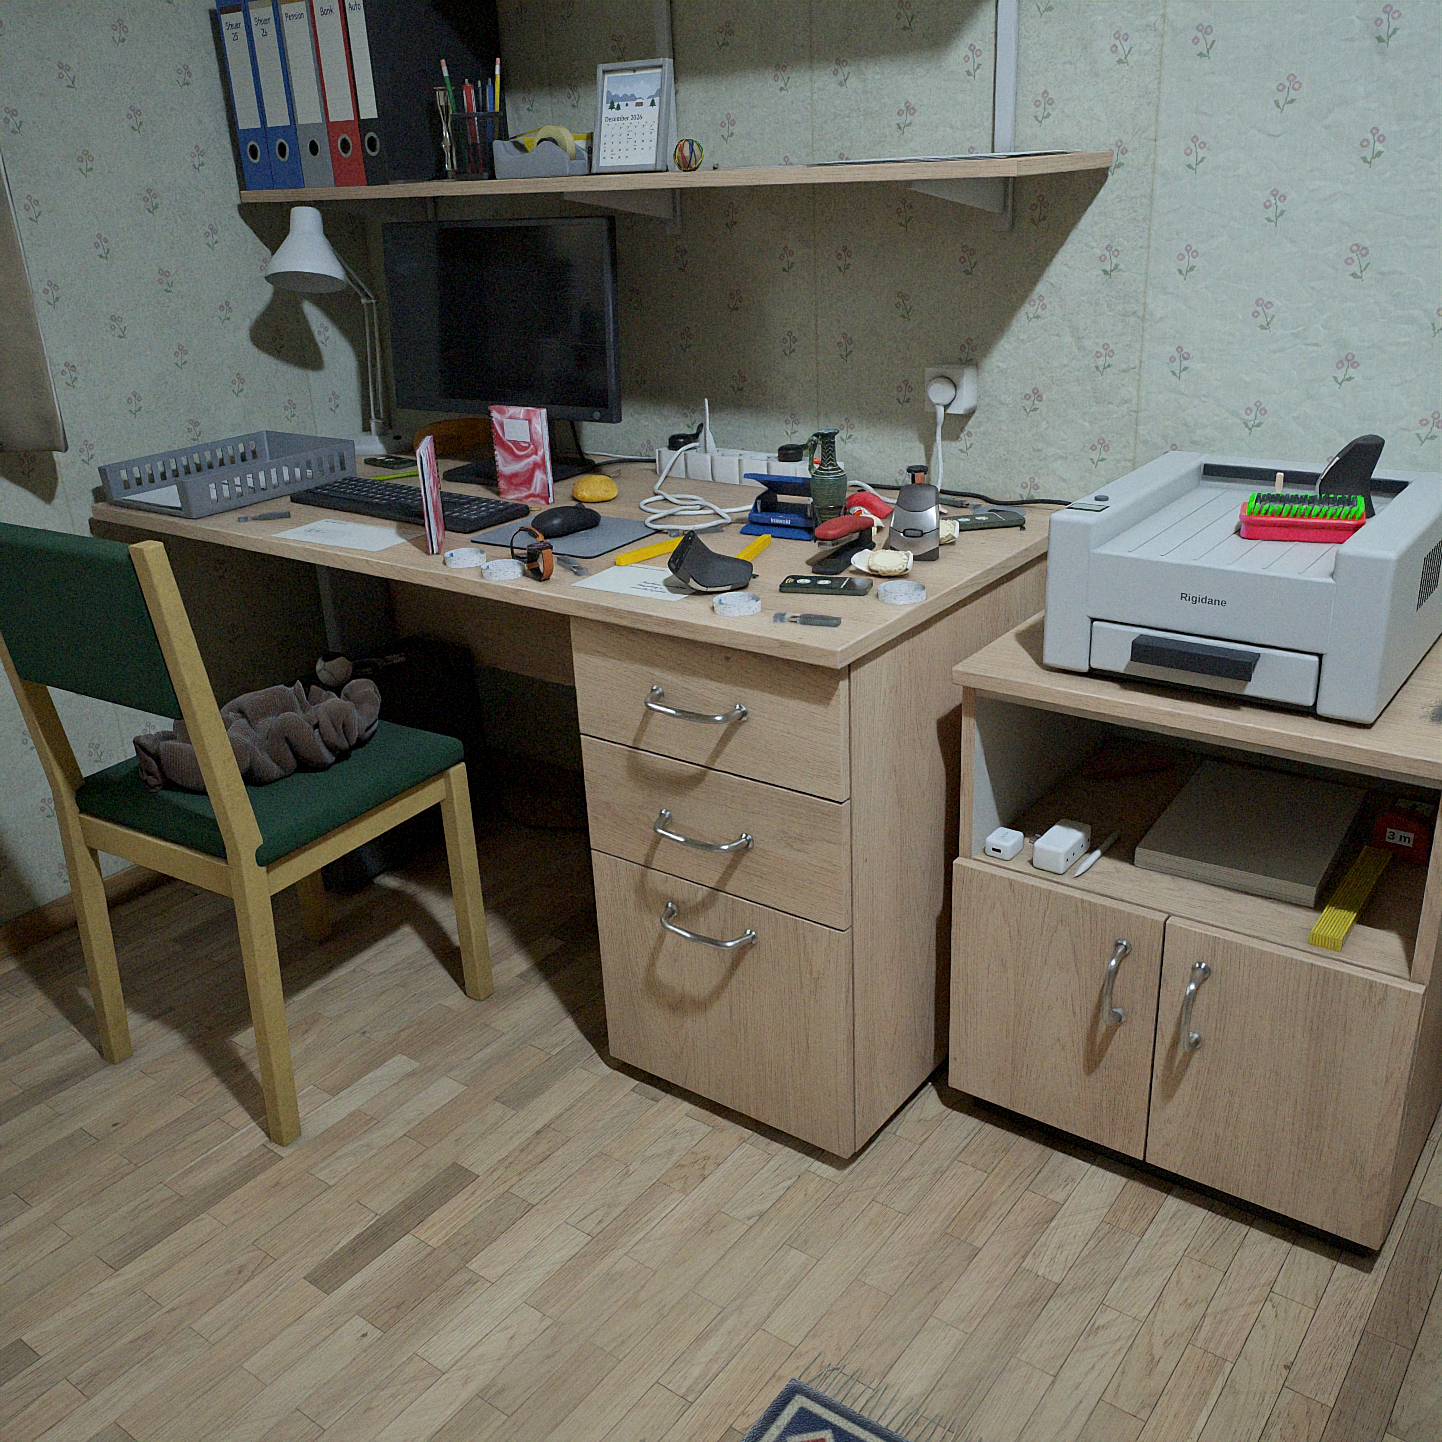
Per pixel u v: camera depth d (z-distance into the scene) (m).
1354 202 1.681
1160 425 1.914
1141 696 1.542
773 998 1.770
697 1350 1.555
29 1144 1.946
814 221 2.132
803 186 2.124
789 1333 1.570
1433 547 1.497
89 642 1.716
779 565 1.808
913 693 1.680
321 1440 1.468
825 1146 1.804
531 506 2.185
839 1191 1.779
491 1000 2.224
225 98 2.450
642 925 1.878
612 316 2.164
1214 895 1.641
